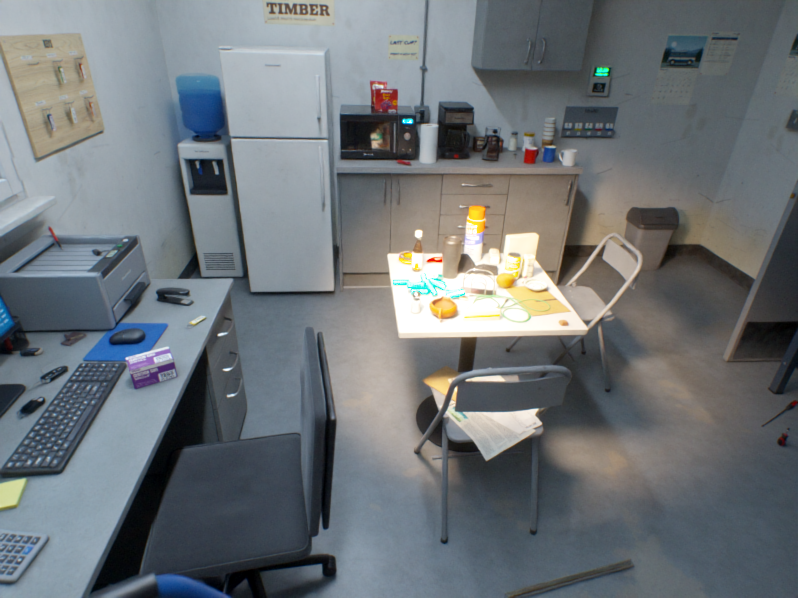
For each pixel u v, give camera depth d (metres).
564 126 3.765
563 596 1.726
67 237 1.938
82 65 2.266
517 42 3.156
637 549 1.889
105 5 2.570
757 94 3.714
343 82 3.508
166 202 3.333
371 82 3.367
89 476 1.212
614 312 3.462
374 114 3.179
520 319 1.892
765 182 3.647
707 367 2.924
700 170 4.016
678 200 4.126
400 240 3.463
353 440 2.337
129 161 2.803
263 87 2.871
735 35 3.554
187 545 1.346
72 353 1.647
